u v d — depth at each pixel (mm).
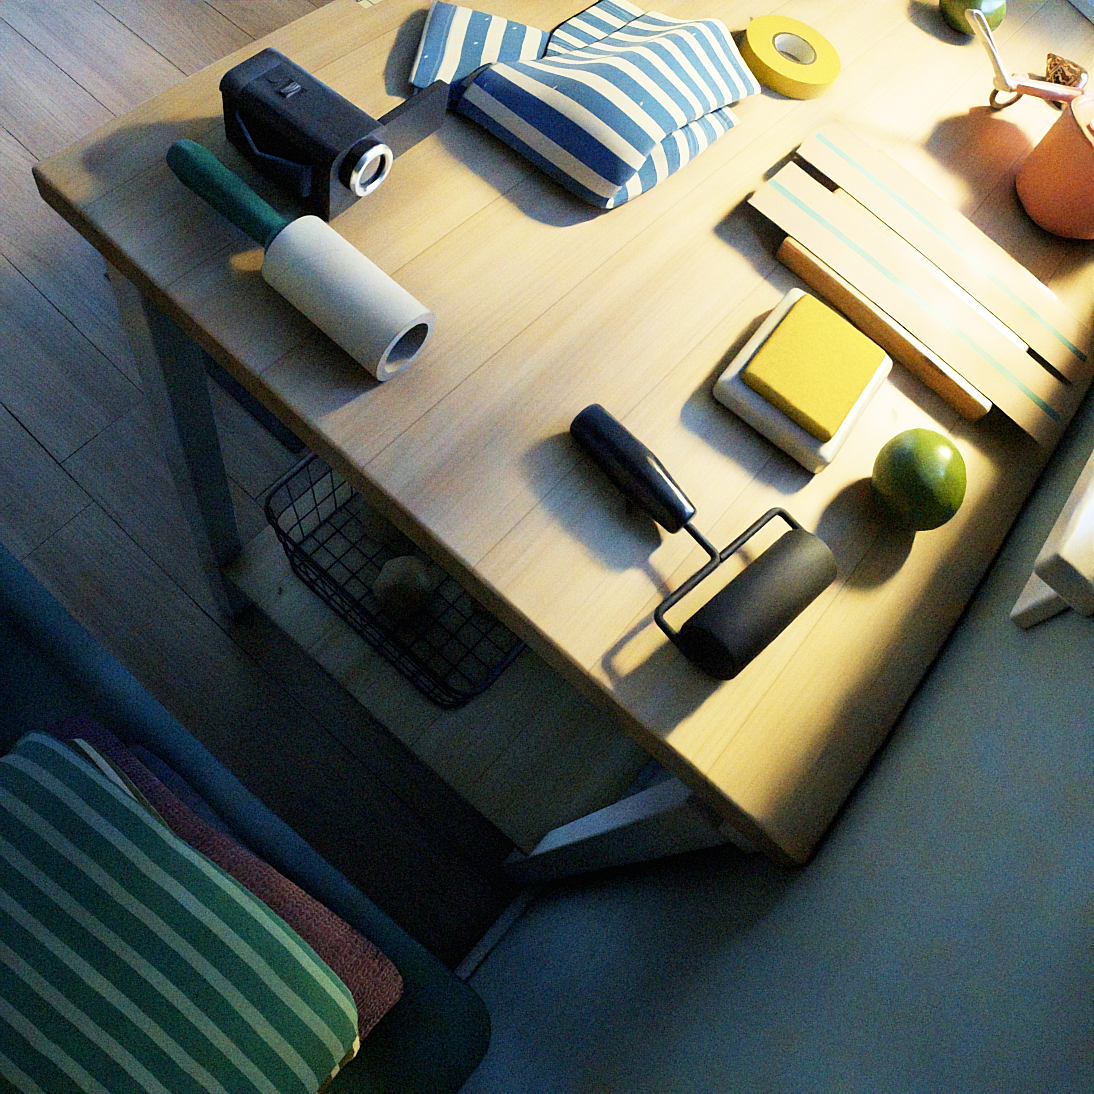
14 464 1380
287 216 606
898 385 669
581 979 730
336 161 565
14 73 1673
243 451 1476
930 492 570
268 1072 431
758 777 527
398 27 702
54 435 1413
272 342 566
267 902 511
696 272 666
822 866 497
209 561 1177
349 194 607
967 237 721
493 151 669
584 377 607
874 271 678
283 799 1286
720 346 643
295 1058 436
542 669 1217
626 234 665
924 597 601
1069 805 330
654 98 646
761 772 529
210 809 576
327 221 611
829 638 573
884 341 672
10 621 619
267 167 576
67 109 1665
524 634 549
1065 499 592
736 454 610
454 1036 578
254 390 572
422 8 717
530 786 1153
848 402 606
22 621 617
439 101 629
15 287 1496
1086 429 659
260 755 1302
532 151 652
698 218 688
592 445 564
